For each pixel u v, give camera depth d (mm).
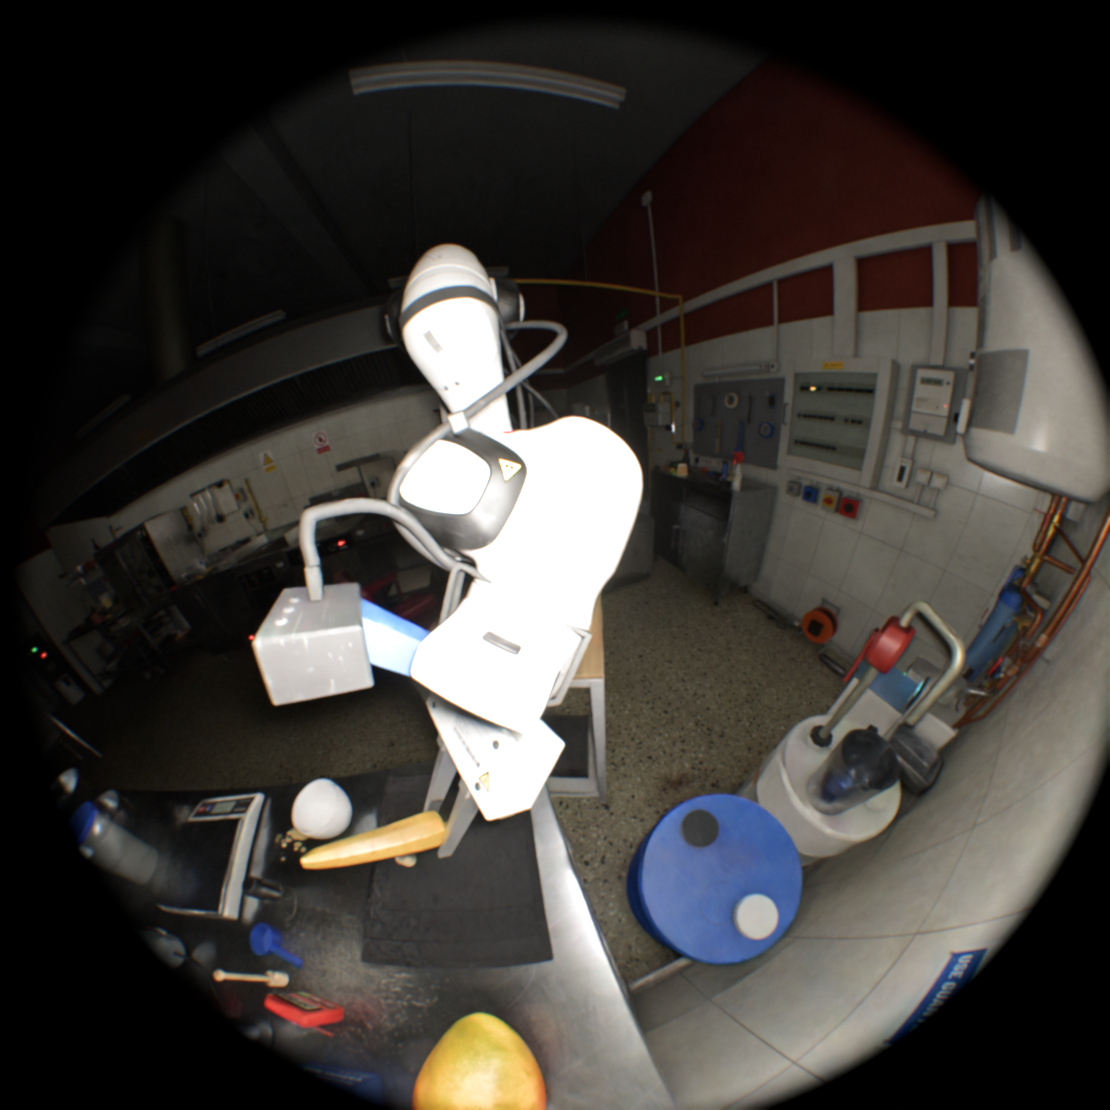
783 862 381
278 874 201
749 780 796
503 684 115
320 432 1880
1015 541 471
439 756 206
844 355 942
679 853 454
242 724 1215
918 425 732
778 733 1126
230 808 245
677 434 2532
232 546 1806
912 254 418
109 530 1043
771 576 1938
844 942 185
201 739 1030
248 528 1911
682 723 1284
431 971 151
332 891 208
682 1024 189
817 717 662
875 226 468
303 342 1010
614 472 164
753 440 1737
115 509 983
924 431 713
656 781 1051
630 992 357
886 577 1109
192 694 1350
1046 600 263
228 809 242
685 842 472
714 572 1924
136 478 1007
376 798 345
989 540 581
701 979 330
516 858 282
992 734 276
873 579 1186
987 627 452
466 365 245
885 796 395
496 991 141
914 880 187
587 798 1020
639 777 1078
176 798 224
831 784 413
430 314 196
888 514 1035
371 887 225
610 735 1280
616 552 179
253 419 1448
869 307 730
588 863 791
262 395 1345
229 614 1599
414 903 218
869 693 720
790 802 505
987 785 192
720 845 450
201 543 1711
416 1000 118
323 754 1146
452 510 155
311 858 112
